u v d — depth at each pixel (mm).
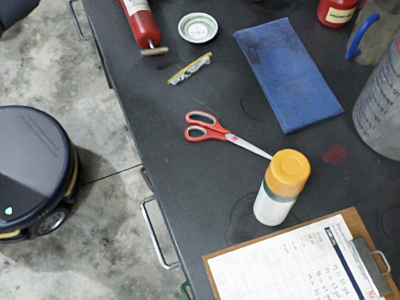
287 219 810
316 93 935
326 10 1006
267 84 946
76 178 1707
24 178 1548
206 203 826
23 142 1618
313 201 827
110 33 1031
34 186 1533
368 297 740
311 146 885
